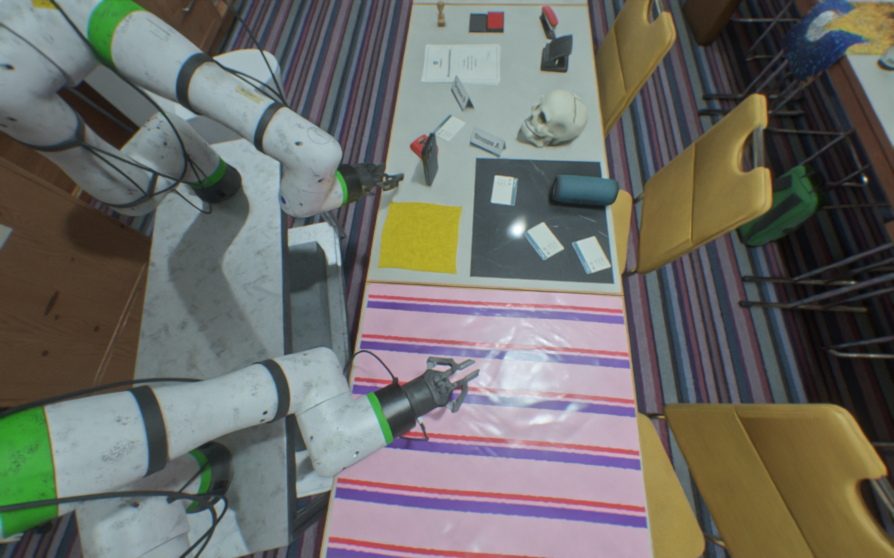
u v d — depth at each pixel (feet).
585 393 2.704
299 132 2.039
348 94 7.346
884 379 4.915
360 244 6.002
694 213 3.143
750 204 2.557
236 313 3.071
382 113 7.113
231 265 3.249
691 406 2.951
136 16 1.751
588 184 3.099
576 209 3.315
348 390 2.035
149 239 4.196
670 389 4.963
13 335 2.976
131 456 1.235
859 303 5.327
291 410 1.820
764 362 5.055
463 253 3.190
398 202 3.415
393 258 3.192
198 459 2.380
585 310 2.949
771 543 2.486
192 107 1.972
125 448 1.220
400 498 2.484
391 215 3.363
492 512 2.434
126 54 1.758
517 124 3.738
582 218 3.277
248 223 3.414
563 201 3.246
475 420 2.659
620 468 2.507
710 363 5.076
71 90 4.850
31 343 3.103
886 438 4.643
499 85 3.962
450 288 3.065
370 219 6.184
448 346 2.876
